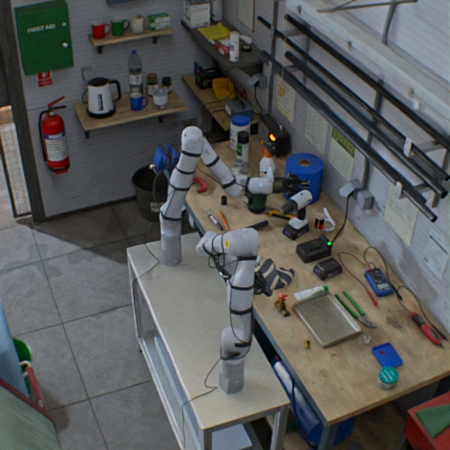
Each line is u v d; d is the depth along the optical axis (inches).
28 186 176.21
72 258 173.81
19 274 168.60
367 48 81.93
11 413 76.51
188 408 127.19
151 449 130.53
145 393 141.39
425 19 94.96
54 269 170.42
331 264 119.90
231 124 147.27
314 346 107.12
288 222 131.28
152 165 141.42
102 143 177.63
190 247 131.87
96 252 175.83
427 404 99.77
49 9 143.70
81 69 161.10
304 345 107.26
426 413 97.72
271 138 147.22
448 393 101.33
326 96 128.75
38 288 164.94
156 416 136.86
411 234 113.28
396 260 119.97
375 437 124.09
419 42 97.88
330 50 118.20
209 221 131.07
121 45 162.37
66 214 186.74
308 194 123.95
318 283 118.34
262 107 157.89
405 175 110.84
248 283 93.38
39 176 175.57
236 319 117.46
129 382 143.54
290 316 112.15
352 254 124.39
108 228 183.47
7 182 176.07
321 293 114.70
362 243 126.84
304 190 124.74
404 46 101.64
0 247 176.41
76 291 164.56
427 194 106.32
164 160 139.12
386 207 118.69
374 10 106.29
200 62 174.70
